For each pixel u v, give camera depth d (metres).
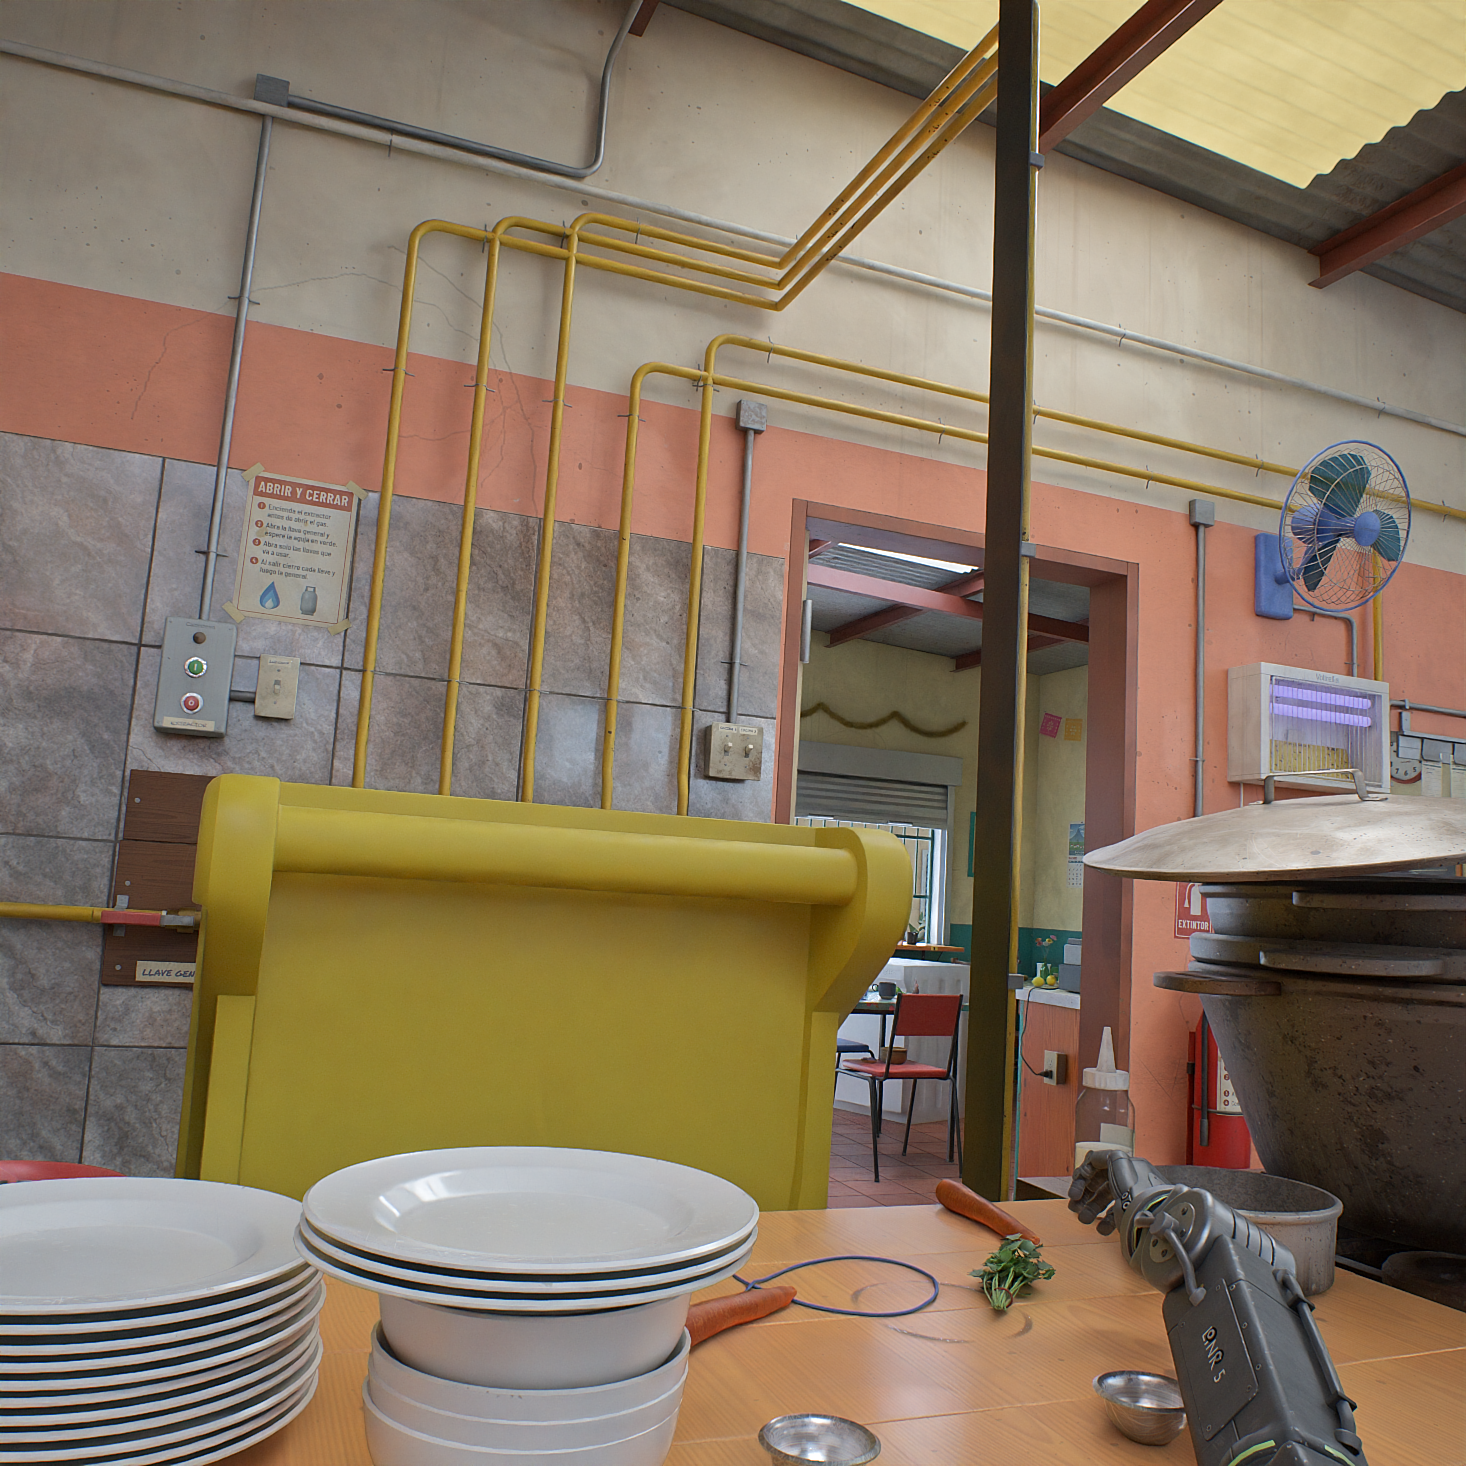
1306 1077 1.350
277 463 2.351
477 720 2.443
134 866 2.180
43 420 2.207
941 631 8.205
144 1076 2.163
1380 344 3.493
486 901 1.472
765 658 2.685
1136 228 3.198
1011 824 1.689
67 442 2.219
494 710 2.457
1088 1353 0.856
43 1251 0.672
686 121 2.746
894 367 2.880
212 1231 0.725
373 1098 1.406
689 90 2.757
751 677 2.668
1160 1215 0.753
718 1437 0.689
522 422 2.538
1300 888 1.352
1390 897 1.209
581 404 2.589
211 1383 0.595
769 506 2.725
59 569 2.194
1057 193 3.113
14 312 2.206
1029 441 1.775
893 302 2.898
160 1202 0.748
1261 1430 0.572
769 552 2.714
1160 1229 0.744
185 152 2.344
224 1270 0.629
